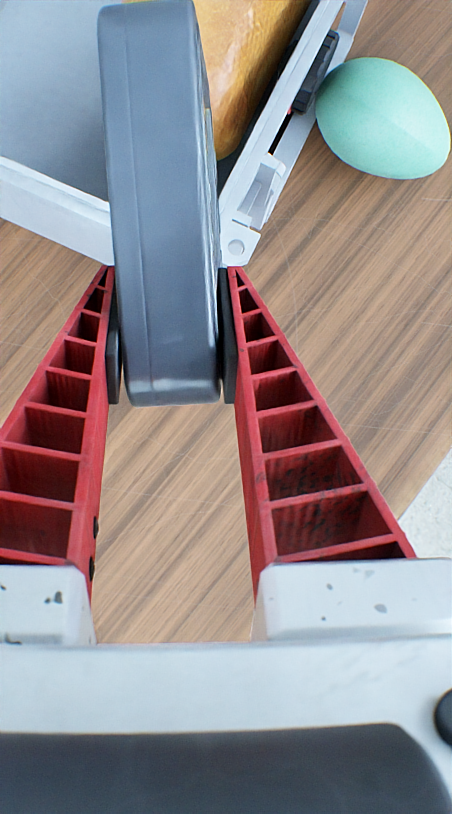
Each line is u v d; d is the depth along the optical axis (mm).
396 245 370
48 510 93
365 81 319
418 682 61
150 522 344
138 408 351
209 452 350
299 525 98
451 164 378
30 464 103
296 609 79
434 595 81
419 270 368
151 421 350
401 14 390
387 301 365
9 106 363
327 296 364
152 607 339
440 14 392
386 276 367
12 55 367
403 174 347
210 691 60
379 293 365
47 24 371
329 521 100
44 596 79
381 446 355
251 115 316
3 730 56
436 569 84
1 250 358
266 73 311
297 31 378
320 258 366
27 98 364
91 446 102
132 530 343
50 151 360
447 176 377
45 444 114
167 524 344
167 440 350
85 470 98
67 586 80
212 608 340
